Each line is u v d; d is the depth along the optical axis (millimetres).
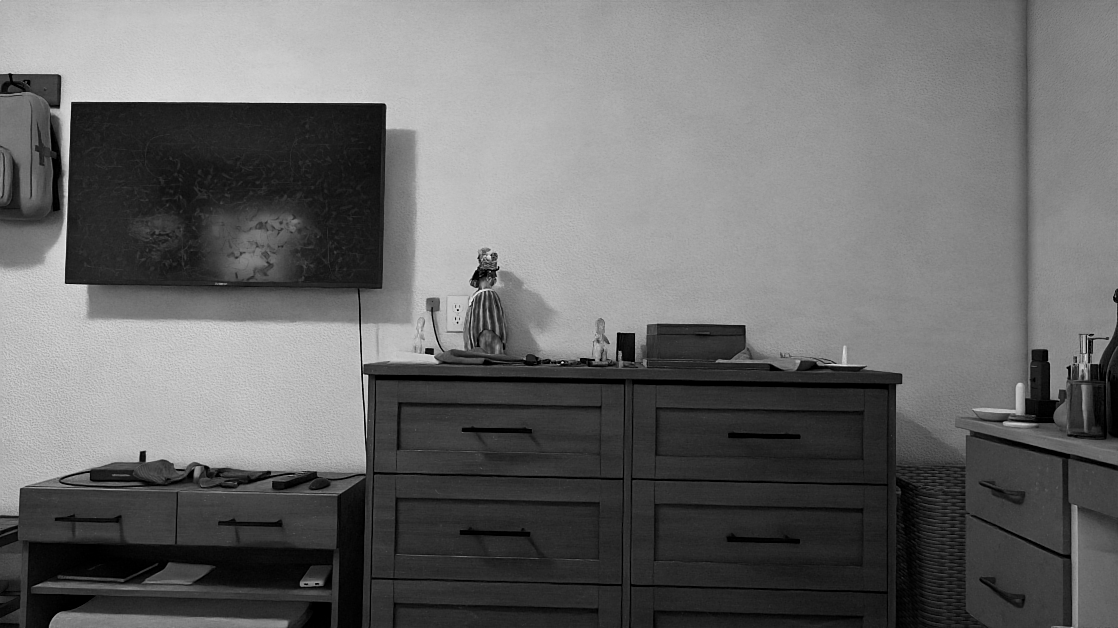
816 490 1672
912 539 1835
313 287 2094
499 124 2199
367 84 2217
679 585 1676
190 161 2112
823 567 1666
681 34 2189
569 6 2203
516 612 1694
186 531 1879
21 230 2239
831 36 2174
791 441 1685
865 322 2145
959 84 2157
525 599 1687
